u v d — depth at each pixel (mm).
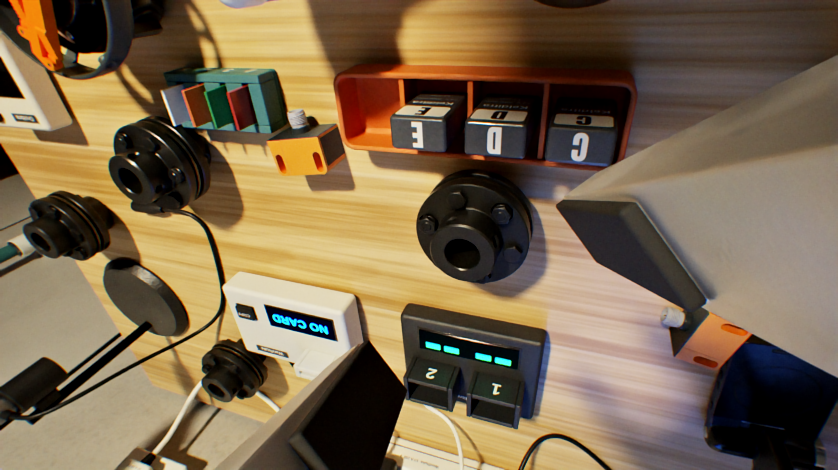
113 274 477
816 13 181
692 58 203
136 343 585
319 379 66
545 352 339
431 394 358
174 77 289
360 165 301
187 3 277
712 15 192
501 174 269
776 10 184
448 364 352
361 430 57
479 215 239
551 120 197
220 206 374
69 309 832
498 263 257
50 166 427
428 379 340
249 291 380
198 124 287
